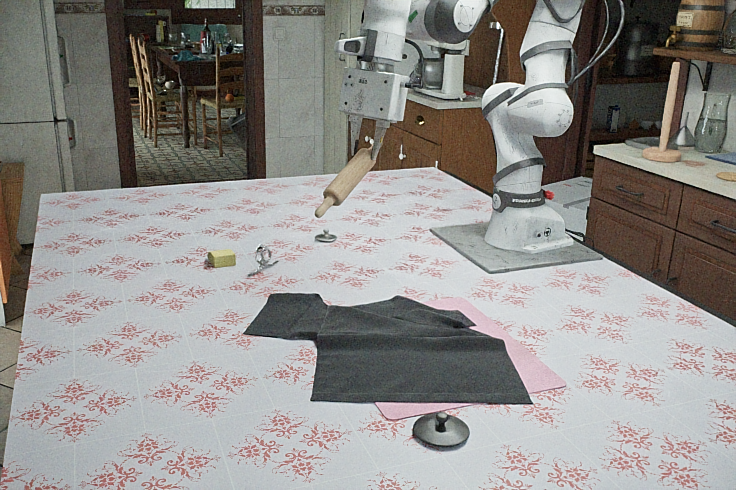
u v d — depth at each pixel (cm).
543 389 118.5
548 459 101.4
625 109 559.7
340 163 482.1
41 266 163.6
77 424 106.4
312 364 124.8
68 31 429.4
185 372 121.2
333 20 465.8
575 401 115.8
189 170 574.2
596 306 150.6
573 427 108.9
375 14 135.4
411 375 121.2
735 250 212.1
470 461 100.5
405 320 139.6
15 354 290.1
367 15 136.8
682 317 146.5
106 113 452.1
